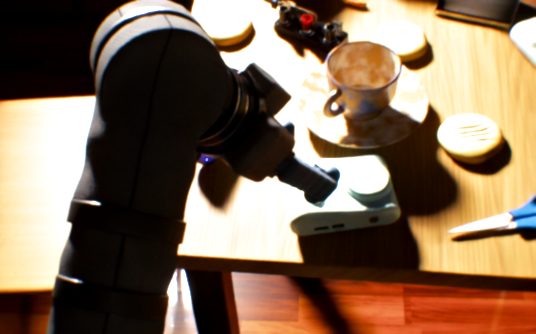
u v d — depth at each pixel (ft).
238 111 1.947
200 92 1.751
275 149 2.037
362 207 2.730
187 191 1.766
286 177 2.150
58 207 4.193
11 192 4.279
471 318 5.296
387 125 3.061
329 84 2.998
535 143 3.000
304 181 2.263
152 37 1.666
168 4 1.807
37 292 3.879
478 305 5.354
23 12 7.678
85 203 1.687
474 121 3.031
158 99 1.696
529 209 2.780
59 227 4.108
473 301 5.376
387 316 5.345
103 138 1.697
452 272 2.667
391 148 3.029
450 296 5.411
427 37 3.414
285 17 3.430
